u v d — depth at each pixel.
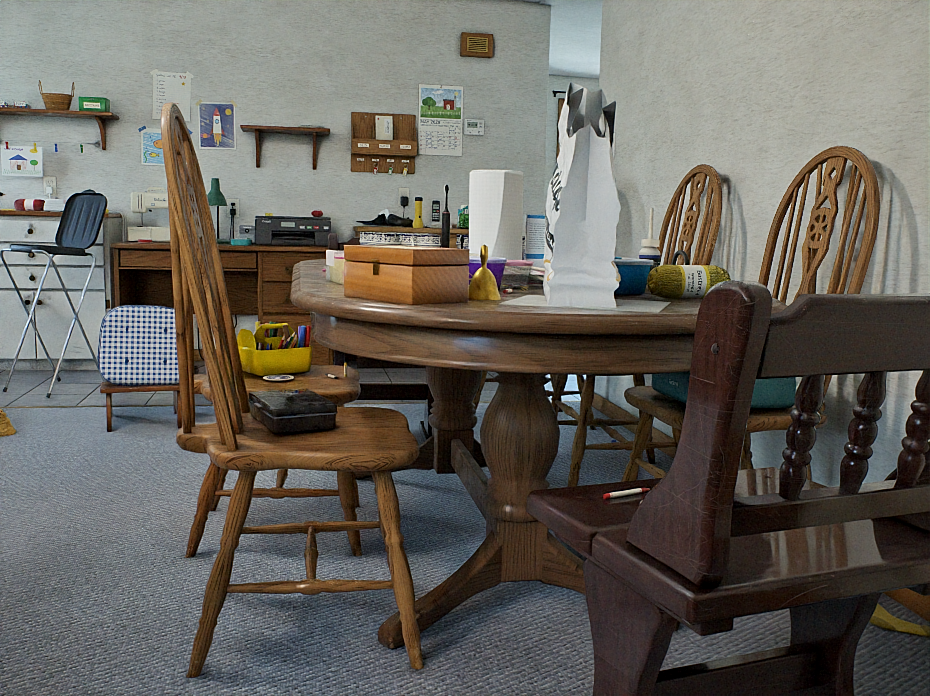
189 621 2.034
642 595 1.218
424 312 1.518
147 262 4.981
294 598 2.172
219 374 1.717
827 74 2.557
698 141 3.381
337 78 5.609
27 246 4.407
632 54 4.048
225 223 5.604
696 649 1.962
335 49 5.583
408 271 1.563
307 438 1.902
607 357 1.529
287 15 5.506
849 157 2.310
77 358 5.156
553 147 8.448
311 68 5.573
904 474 1.179
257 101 5.542
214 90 5.488
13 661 1.833
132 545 2.492
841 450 2.491
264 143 5.582
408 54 5.667
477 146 5.822
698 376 1.048
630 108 4.072
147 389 3.797
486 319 1.478
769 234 2.615
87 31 5.317
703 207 3.339
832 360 1.055
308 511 2.820
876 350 1.077
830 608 1.413
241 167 5.577
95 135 5.401
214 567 1.796
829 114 2.548
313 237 5.576
